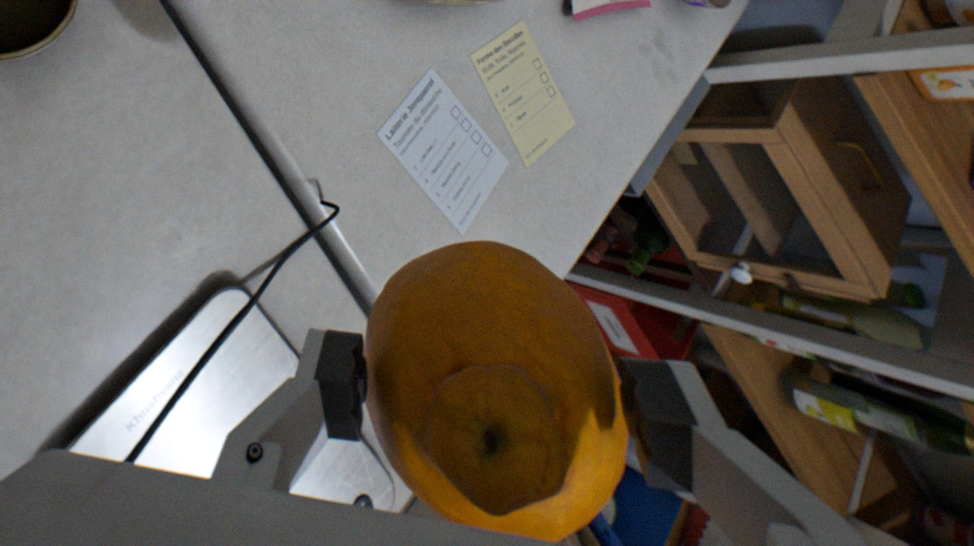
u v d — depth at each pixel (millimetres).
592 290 1420
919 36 663
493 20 632
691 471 106
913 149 696
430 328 132
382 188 519
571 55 674
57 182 362
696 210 1148
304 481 367
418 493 127
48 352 338
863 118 973
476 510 115
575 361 123
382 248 505
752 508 93
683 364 116
